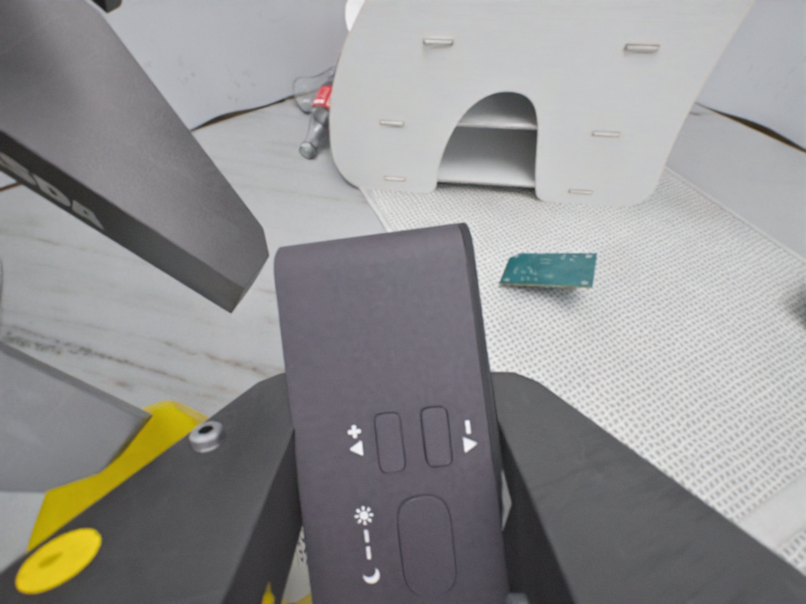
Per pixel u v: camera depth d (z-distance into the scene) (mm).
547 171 400
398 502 74
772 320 334
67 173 65
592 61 307
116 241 86
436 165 414
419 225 418
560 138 367
